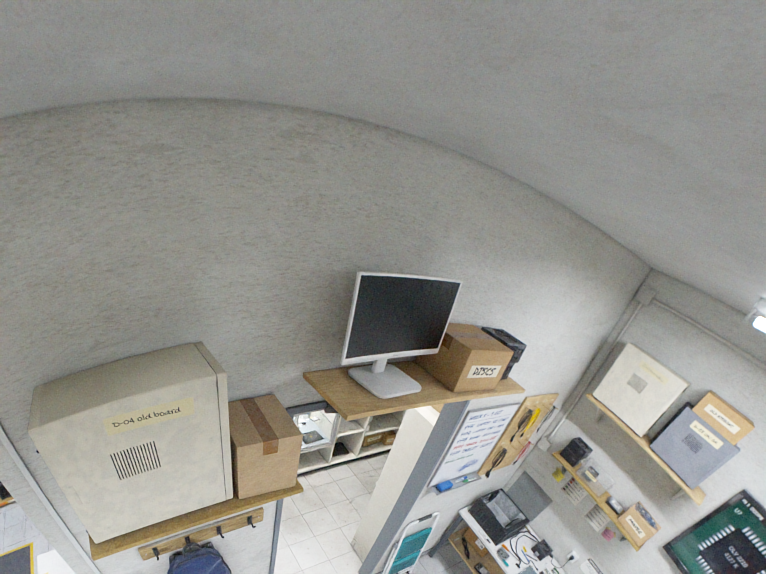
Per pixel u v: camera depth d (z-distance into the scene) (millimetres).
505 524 2559
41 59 145
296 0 106
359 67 197
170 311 682
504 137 296
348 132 420
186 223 523
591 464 1818
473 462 1986
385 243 680
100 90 240
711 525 1067
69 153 330
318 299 785
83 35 126
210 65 210
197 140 383
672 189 203
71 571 1839
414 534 2546
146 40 149
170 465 809
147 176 415
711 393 842
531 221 663
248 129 386
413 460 2077
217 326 761
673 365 1045
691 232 295
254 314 767
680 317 903
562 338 1236
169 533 968
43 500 955
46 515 1021
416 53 151
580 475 1814
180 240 550
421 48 142
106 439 669
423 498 2139
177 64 202
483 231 684
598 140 188
